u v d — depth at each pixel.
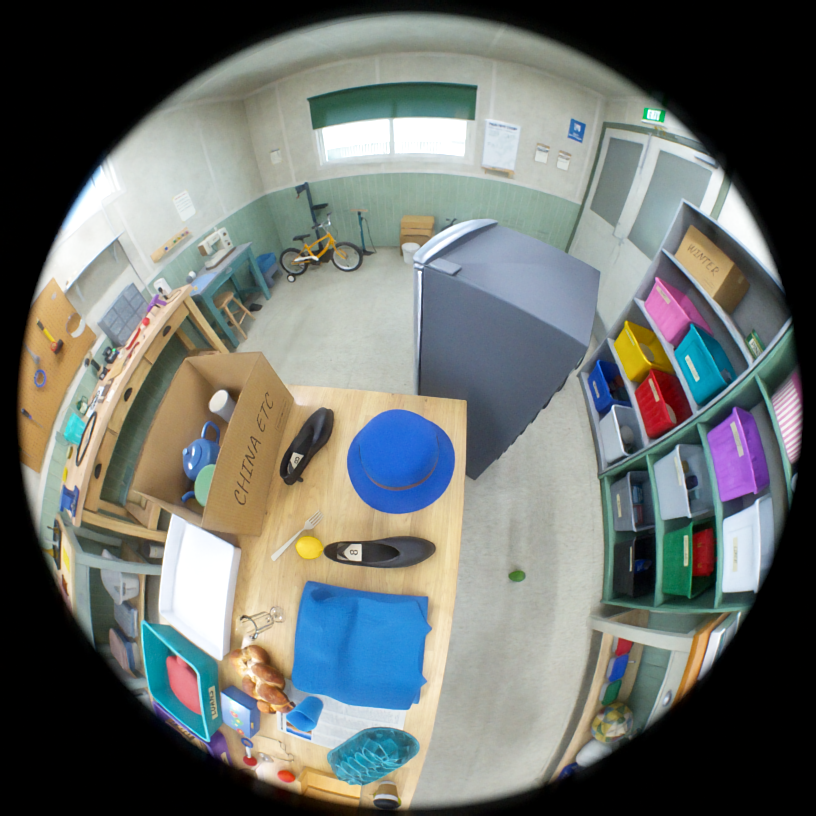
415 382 0.998
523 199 2.063
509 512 1.326
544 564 1.151
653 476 0.883
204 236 1.533
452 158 1.795
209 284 1.464
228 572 0.415
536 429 1.588
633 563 0.838
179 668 0.217
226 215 1.692
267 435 0.572
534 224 2.312
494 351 0.608
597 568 1.085
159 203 0.833
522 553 1.199
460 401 0.702
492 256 0.584
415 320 0.717
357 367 1.863
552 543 1.210
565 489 1.371
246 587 0.440
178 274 1.399
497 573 1.153
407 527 0.538
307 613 0.368
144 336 0.934
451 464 0.605
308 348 1.983
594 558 1.122
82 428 0.579
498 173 1.855
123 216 0.550
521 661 0.850
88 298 0.544
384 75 0.892
